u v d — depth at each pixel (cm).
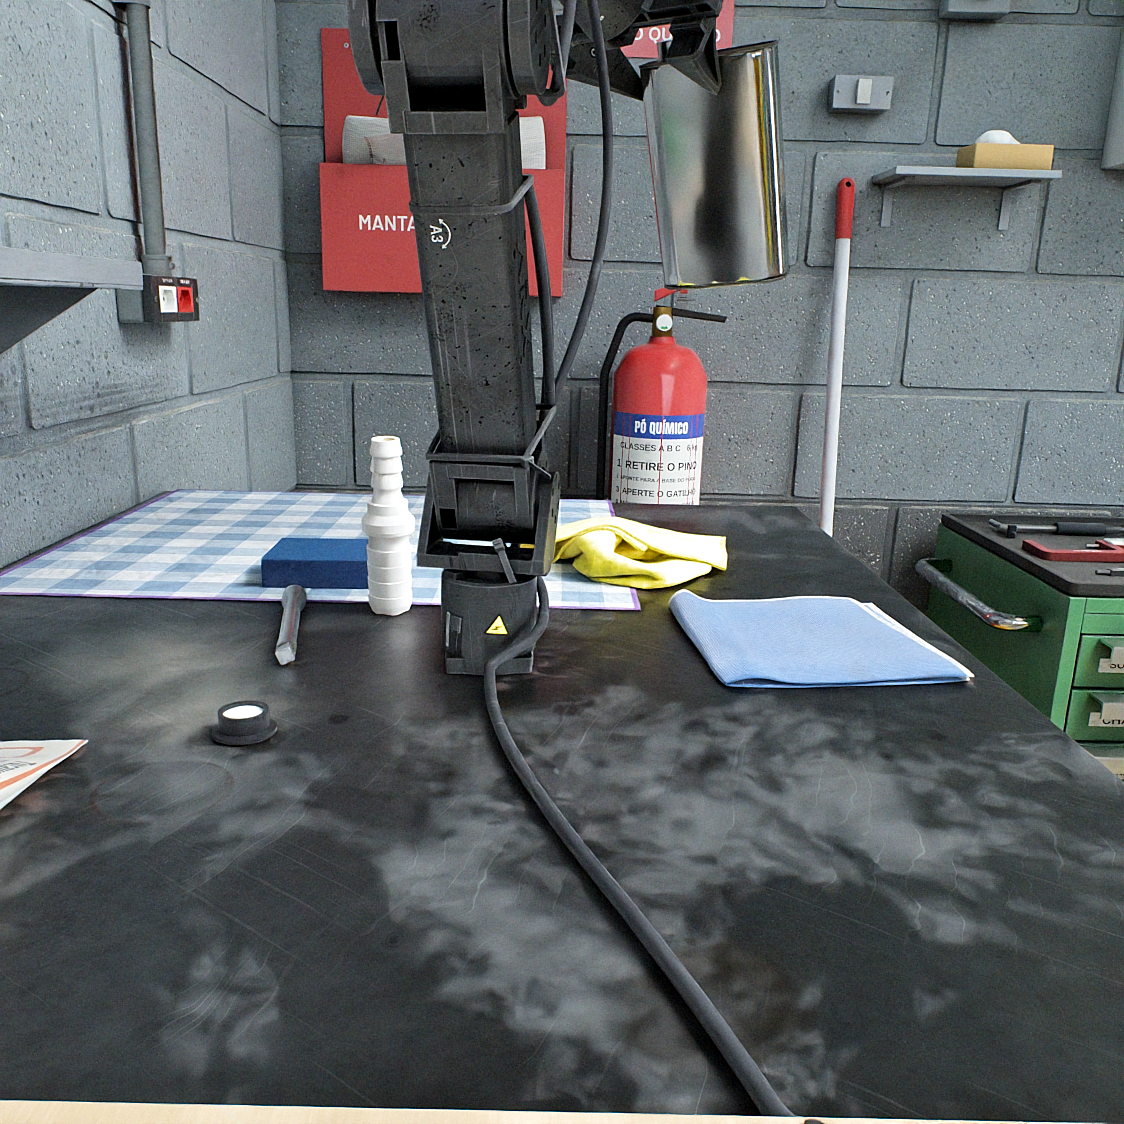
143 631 66.1
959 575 163.4
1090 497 175.8
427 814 43.3
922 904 37.7
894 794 46.3
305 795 44.7
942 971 33.8
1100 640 129.6
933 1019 31.5
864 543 178.0
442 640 61.1
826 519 167.3
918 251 165.0
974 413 172.0
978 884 39.1
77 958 33.3
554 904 37.1
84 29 93.8
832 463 166.0
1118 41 156.8
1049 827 43.7
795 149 161.2
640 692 57.8
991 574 151.5
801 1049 30.1
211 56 127.8
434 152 47.2
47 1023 30.3
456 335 52.9
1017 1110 28.0
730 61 76.8
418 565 59.7
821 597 75.7
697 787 46.5
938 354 169.4
